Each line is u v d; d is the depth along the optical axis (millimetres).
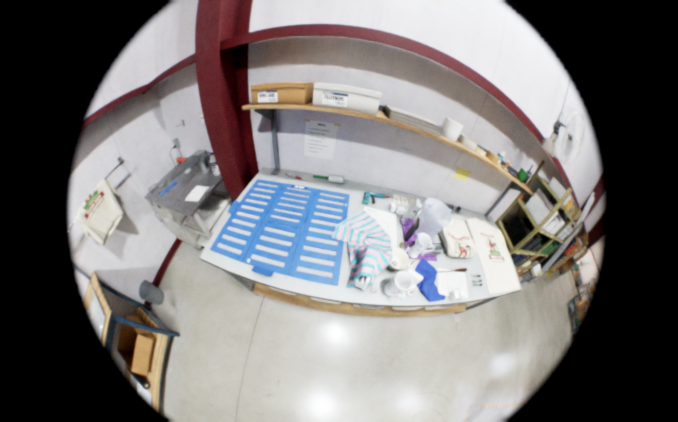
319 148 1057
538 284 1398
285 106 608
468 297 622
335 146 1033
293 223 844
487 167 880
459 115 693
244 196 931
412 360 968
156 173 937
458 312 1244
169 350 545
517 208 1052
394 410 581
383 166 1094
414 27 374
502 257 830
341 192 1077
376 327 1223
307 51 574
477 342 979
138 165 669
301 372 859
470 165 919
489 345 899
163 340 507
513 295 1352
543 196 618
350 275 684
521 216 1108
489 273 728
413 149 953
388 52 533
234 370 717
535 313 962
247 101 795
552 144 301
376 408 619
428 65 531
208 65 399
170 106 722
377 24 410
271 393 652
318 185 1098
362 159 1079
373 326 1229
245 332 1011
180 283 1100
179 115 815
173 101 694
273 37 394
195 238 1298
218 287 1230
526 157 661
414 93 683
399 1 258
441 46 413
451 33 322
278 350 969
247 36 365
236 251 677
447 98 643
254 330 1047
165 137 922
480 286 667
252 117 903
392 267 700
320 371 889
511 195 973
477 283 683
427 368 883
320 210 935
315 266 696
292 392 702
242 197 928
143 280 751
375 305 613
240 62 578
